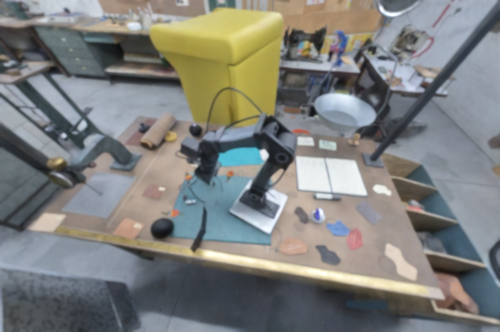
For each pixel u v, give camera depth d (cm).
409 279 61.2
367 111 77.9
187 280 132.3
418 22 256.2
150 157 96.5
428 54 283.5
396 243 69.0
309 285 131.5
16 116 139.3
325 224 73.5
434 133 251.5
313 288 130.3
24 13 290.1
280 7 264.8
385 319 119.6
